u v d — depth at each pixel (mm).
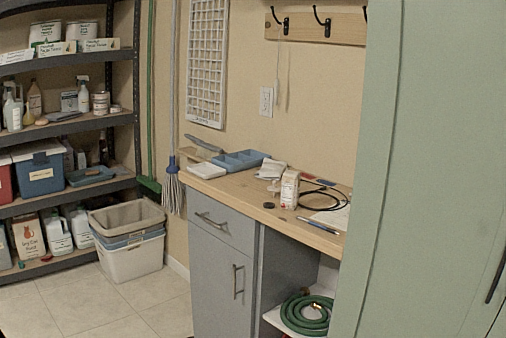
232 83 1622
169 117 2036
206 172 1351
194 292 1513
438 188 632
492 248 556
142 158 2358
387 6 627
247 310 1269
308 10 1268
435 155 627
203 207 1340
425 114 628
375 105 690
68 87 2346
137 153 2332
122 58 2104
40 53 1758
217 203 1274
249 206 1118
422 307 685
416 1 590
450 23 554
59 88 2301
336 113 1272
